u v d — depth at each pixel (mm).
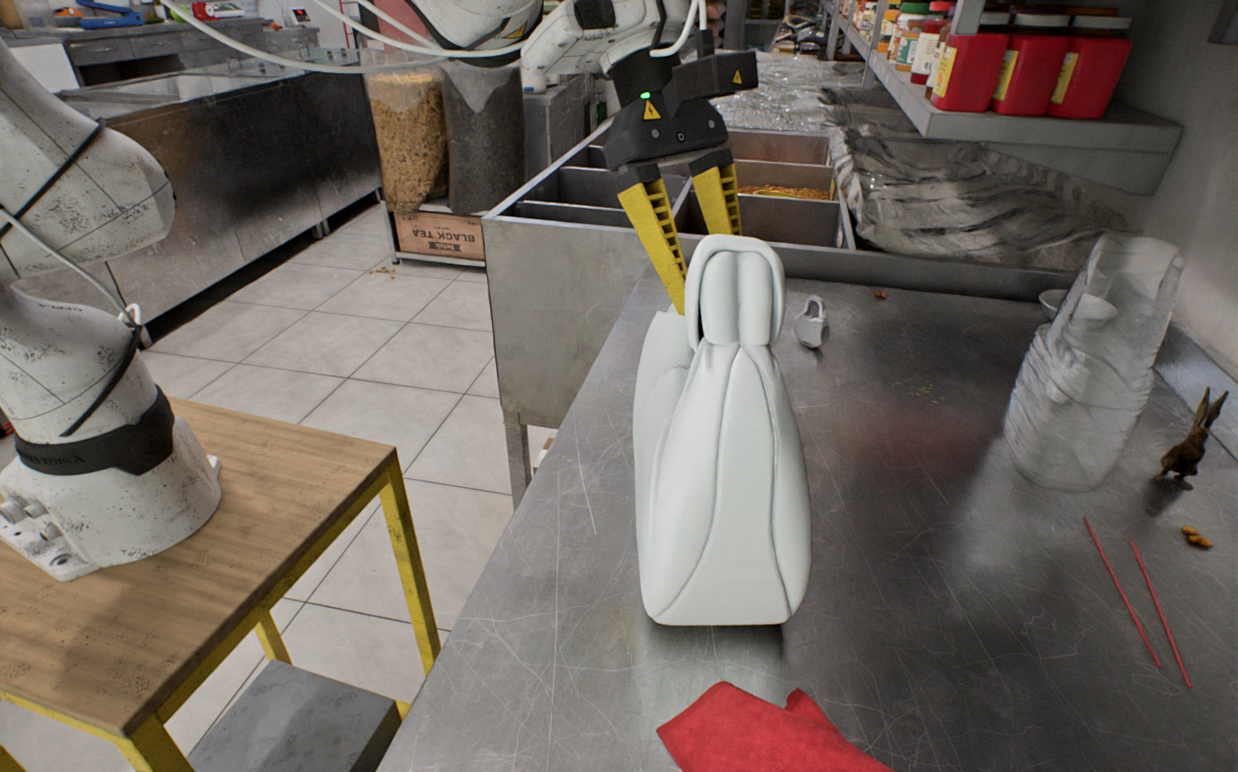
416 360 2424
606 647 454
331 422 2085
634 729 406
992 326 885
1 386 539
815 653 453
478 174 2829
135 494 625
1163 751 400
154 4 5060
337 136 3500
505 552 526
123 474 612
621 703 420
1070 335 867
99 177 519
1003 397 735
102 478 603
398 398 2208
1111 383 765
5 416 1982
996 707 422
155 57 4724
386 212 3046
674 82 443
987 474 621
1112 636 469
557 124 3177
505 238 1119
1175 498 597
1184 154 829
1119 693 432
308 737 987
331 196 3500
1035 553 536
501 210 1146
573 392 1265
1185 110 839
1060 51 823
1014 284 968
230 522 688
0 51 481
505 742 397
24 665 544
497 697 422
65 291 2115
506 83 2684
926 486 604
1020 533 555
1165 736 408
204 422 837
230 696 1300
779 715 391
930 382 760
